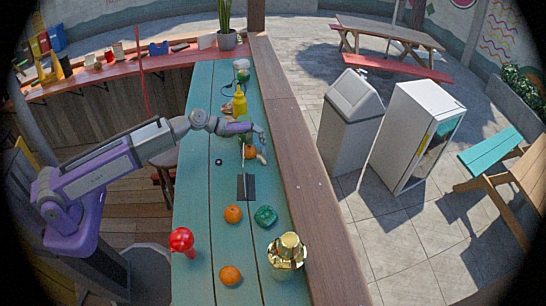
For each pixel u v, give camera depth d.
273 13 5.926
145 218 1.707
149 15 5.730
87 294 1.120
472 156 1.691
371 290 1.373
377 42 4.785
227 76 1.402
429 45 2.896
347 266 0.598
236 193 0.828
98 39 5.159
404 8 6.564
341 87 1.769
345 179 2.094
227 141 1.010
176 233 0.555
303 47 4.175
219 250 0.673
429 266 1.453
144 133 0.682
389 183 1.979
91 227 0.621
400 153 1.783
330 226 0.692
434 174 2.138
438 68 4.181
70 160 0.534
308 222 0.702
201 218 0.748
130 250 1.260
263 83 1.255
